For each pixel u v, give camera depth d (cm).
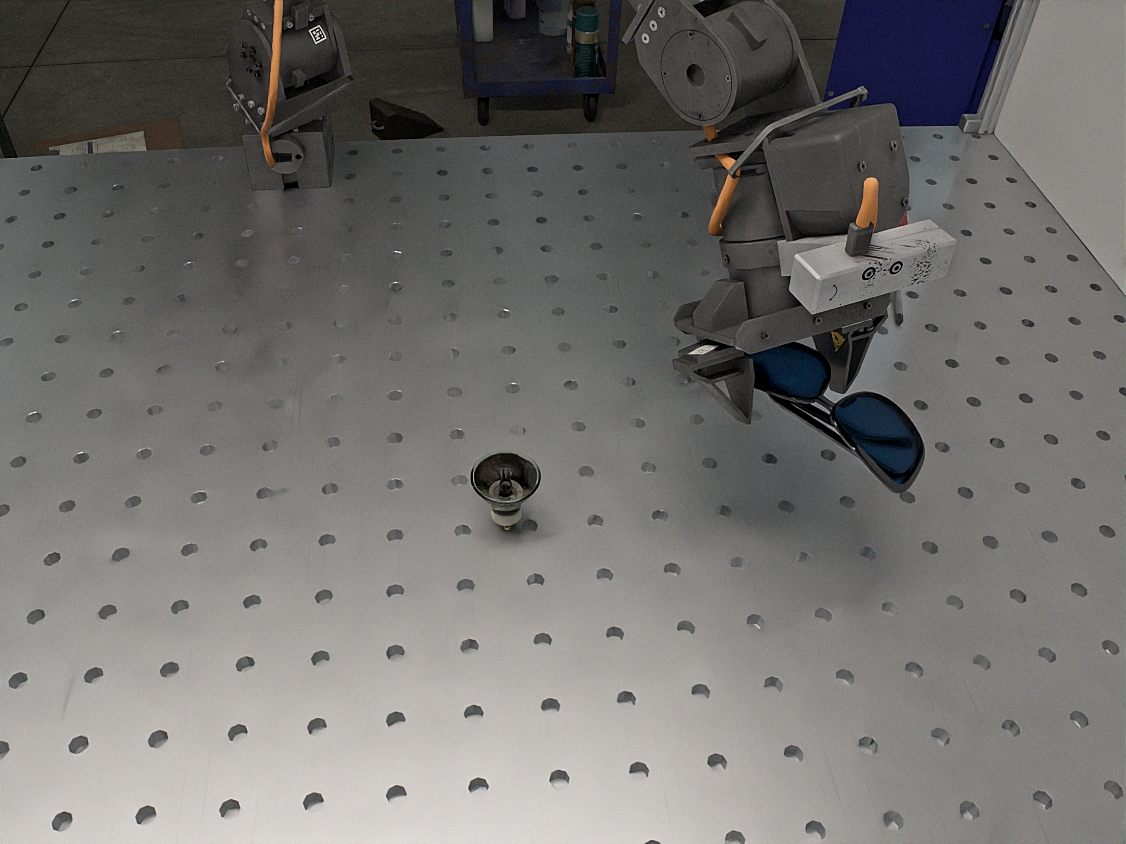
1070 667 66.9
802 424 82.6
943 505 76.9
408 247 98.1
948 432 82.6
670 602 69.7
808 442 81.2
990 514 76.4
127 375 83.9
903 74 225.9
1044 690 65.6
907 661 66.9
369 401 82.7
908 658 67.1
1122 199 96.3
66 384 82.9
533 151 111.7
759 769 61.2
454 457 78.6
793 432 81.9
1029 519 76.2
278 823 57.7
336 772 60.0
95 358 85.3
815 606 69.9
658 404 83.7
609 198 105.5
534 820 58.4
